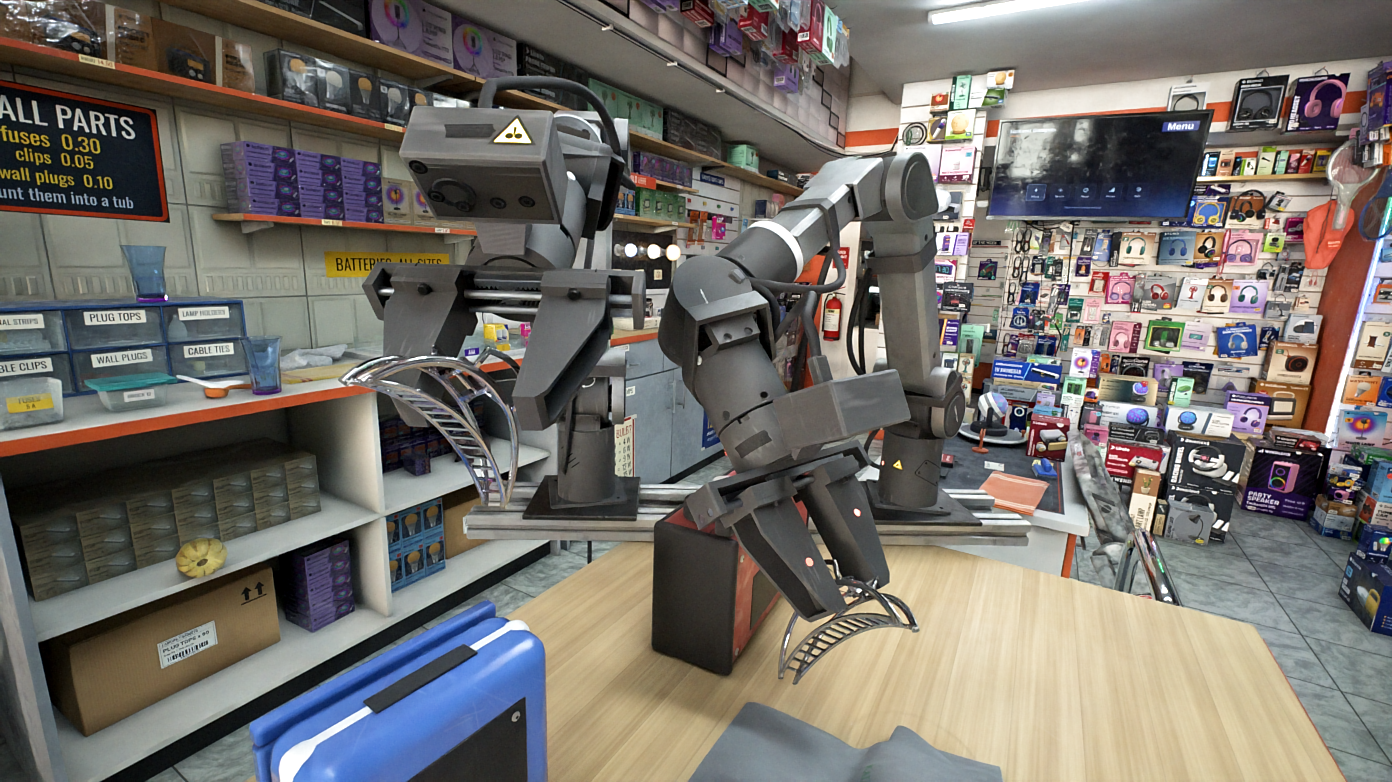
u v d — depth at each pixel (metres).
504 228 0.308
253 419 1.895
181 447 1.743
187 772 1.405
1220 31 2.870
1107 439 3.052
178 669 1.506
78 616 1.242
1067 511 1.567
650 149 3.445
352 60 2.011
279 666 1.617
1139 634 0.545
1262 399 3.356
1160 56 3.222
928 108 3.803
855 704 0.446
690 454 3.322
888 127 4.402
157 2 1.578
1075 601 0.596
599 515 0.672
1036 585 0.624
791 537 0.353
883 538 0.700
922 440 0.699
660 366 2.930
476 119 0.273
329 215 1.862
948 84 3.724
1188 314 4.136
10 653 1.234
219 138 1.730
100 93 1.510
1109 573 1.560
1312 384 3.708
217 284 1.776
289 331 1.963
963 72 3.592
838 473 0.395
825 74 4.049
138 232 1.606
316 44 1.866
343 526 1.694
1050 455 1.988
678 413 3.145
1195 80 3.440
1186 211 3.130
